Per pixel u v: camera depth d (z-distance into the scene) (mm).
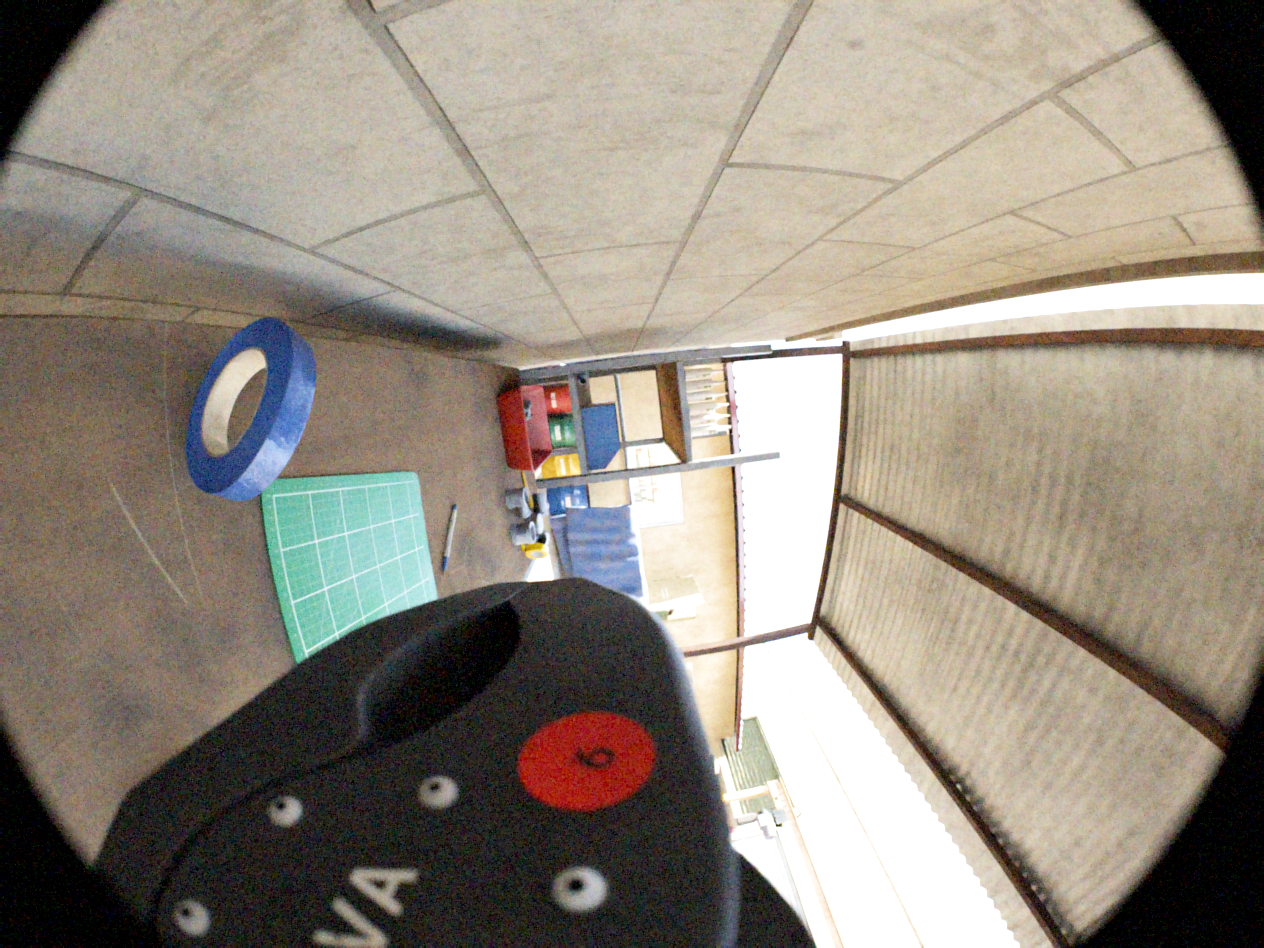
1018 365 973
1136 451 470
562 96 182
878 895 2322
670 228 438
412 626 61
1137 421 465
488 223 355
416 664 54
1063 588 712
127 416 119
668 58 153
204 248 193
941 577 1371
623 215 388
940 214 341
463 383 779
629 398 5607
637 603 68
